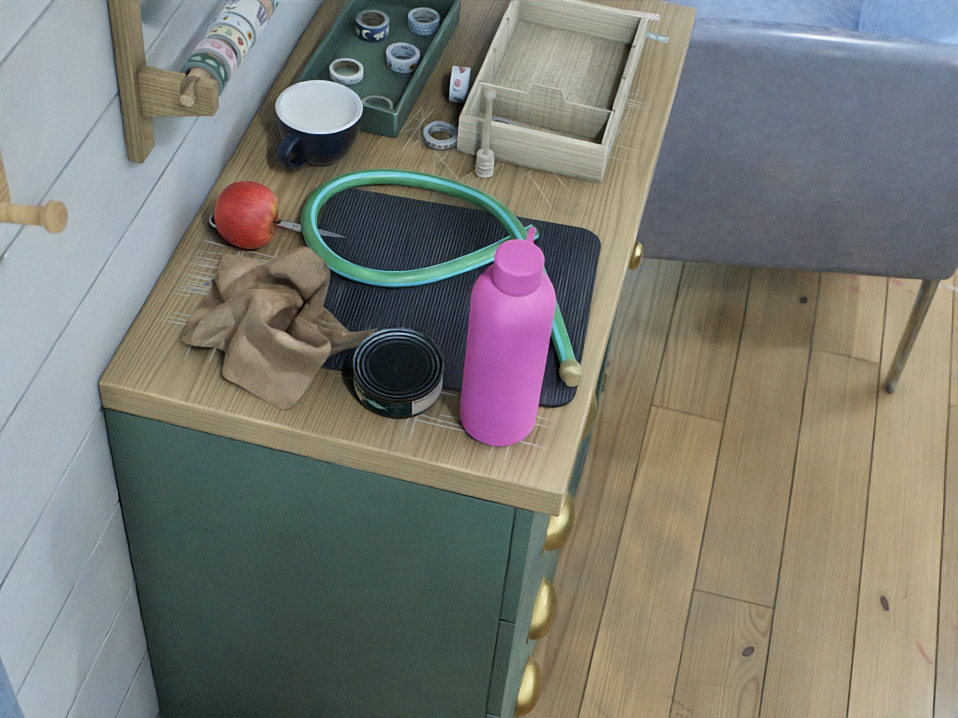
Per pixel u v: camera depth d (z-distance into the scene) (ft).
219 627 5.345
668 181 7.519
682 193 7.580
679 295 9.241
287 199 5.067
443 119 5.446
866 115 7.216
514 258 3.909
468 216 5.086
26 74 3.512
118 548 4.998
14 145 3.540
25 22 3.441
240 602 5.187
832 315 9.275
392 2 5.850
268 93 5.443
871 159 7.412
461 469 4.376
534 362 4.139
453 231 5.027
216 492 4.728
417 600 4.934
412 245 4.960
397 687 5.383
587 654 7.451
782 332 9.126
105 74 3.968
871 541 8.123
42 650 4.512
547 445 4.470
